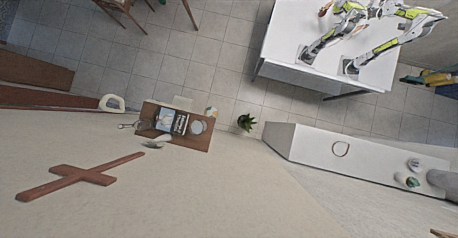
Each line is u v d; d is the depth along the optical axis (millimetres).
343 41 1076
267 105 1818
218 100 1823
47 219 185
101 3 1475
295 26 1083
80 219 195
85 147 412
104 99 734
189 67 1846
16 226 168
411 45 1527
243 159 701
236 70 1842
